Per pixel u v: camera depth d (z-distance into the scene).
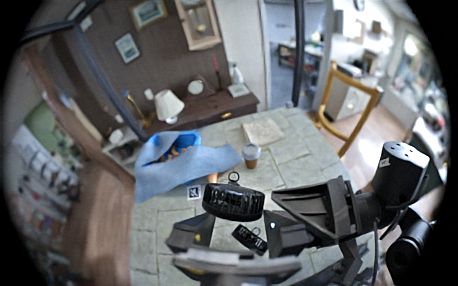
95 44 0.616
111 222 1.266
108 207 1.458
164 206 0.497
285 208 0.123
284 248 0.072
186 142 0.669
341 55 1.130
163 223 0.442
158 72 1.076
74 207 1.482
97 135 1.285
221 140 0.698
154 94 1.232
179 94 1.309
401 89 0.905
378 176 0.077
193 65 1.116
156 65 1.019
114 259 0.853
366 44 0.896
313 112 1.942
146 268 0.297
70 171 1.962
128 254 0.940
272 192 0.147
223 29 0.910
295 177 0.467
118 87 1.037
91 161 2.539
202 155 0.531
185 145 0.686
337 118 1.527
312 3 2.382
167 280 0.267
